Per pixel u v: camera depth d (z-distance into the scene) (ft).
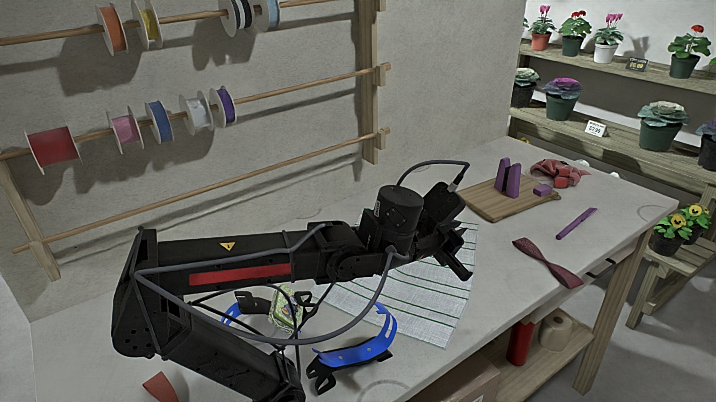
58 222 2.985
